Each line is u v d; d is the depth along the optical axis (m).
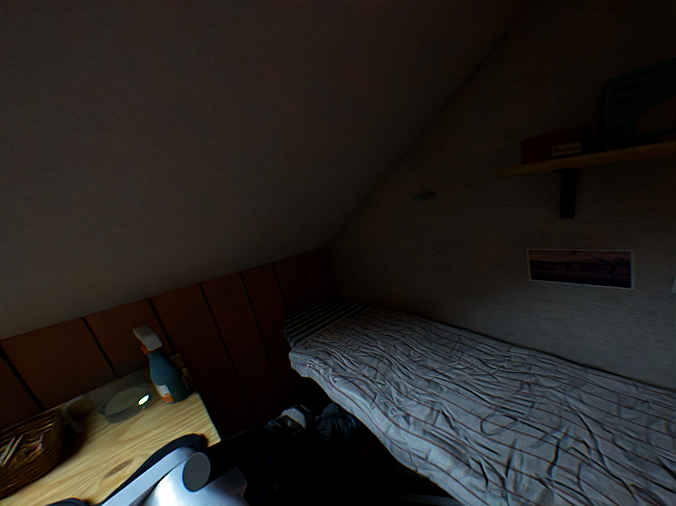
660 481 0.285
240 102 0.289
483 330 0.632
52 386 0.513
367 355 0.577
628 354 0.444
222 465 0.241
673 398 0.380
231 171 0.379
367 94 0.380
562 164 0.303
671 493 0.273
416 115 0.499
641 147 0.256
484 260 0.570
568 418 0.371
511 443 0.346
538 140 0.344
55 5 0.165
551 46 0.384
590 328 0.471
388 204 0.711
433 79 0.427
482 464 0.324
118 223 0.358
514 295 0.549
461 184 0.549
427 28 0.328
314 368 0.551
